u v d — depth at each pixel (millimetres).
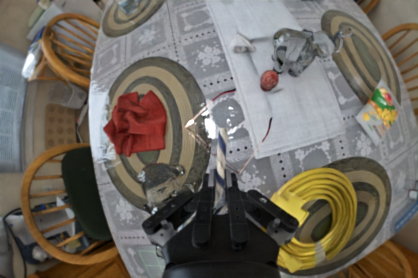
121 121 314
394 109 224
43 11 503
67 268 549
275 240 95
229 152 320
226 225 109
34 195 233
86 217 358
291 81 315
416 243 363
